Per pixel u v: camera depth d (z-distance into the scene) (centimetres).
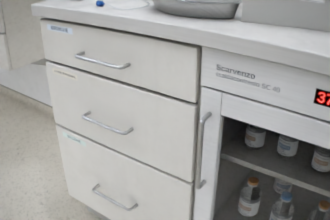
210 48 73.4
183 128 87.0
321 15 70.5
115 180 113.9
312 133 66.9
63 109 115.5
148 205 108.8
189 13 78.2
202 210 95.0
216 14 76.9
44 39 106.7
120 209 119.5
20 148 191.1
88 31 93.3
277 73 66.6
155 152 96.7
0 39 154.2
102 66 95.5
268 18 74.5
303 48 60.4
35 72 220.1
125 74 91.5
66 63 104.6
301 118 67.1
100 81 98.5
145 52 84.4
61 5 96.3
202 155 86.9
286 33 69.0
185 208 98.9
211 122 81.1
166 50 80.5
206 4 75.2
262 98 70.8
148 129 94.6
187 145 88.5
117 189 115.4
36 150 189.5
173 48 79.1
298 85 64.9
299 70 63.5
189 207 97.8
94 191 117.5
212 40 70.3
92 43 94.2
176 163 93.5
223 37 68.5
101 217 144.3
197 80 79.7
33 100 234.9
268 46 63.6
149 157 99.1
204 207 94.0
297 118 67.7
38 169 174.5
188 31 72.8
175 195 99.1
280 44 62.3
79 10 89.7
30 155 185.2
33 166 176.6
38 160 181.3
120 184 113.1
